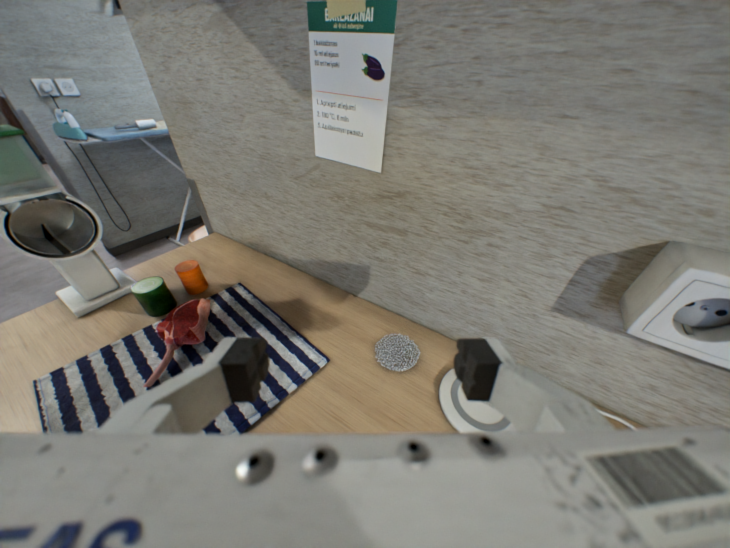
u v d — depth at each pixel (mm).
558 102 202
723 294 173
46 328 379
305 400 310
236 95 374
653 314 201
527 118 217
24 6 1322
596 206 223
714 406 253
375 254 392
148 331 377
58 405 289
